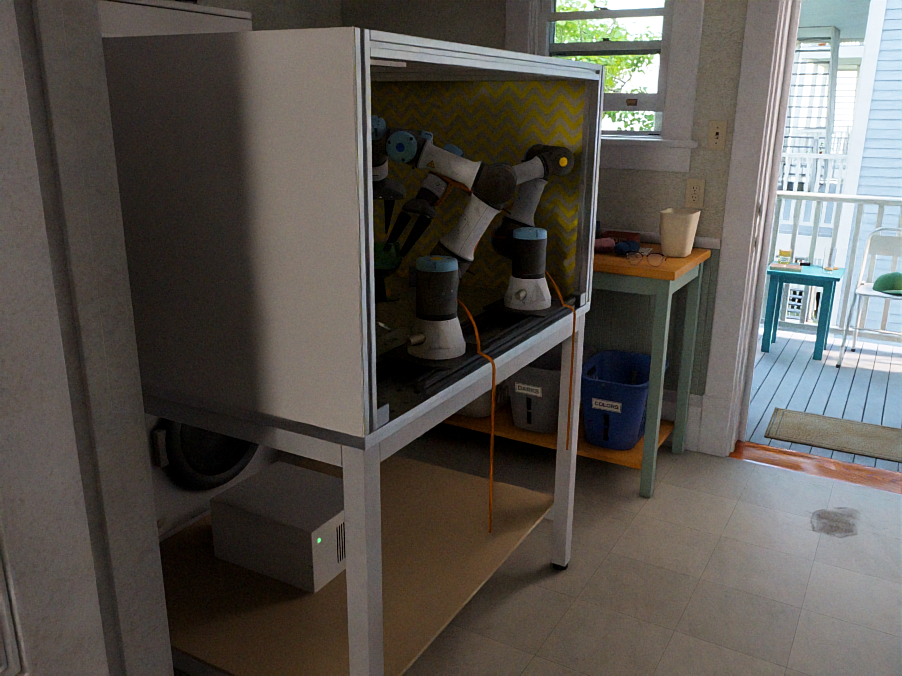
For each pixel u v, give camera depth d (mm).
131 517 1141
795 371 4541
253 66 1273
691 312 3251
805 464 3340
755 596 2438
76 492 998
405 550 2232
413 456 3381
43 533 955
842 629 2288
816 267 4843
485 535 2315
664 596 2432
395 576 2108
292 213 1311
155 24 2205
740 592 2457
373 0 3741
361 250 1273
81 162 987
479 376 1738
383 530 2335
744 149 3064
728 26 3002
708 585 2491
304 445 1456
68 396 968
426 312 1663
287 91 1253
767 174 3101
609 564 2599
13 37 843
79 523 1008
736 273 3196
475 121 2370
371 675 1534
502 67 1613
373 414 1379
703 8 3024
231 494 2163
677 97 3141
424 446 3481
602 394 3086
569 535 2541
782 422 3783
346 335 1321
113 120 1461
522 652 2175
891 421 3826
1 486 891
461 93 2369
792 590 2470
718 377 3339
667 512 2938
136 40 1383
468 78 2304
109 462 1080
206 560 2171
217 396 1514
